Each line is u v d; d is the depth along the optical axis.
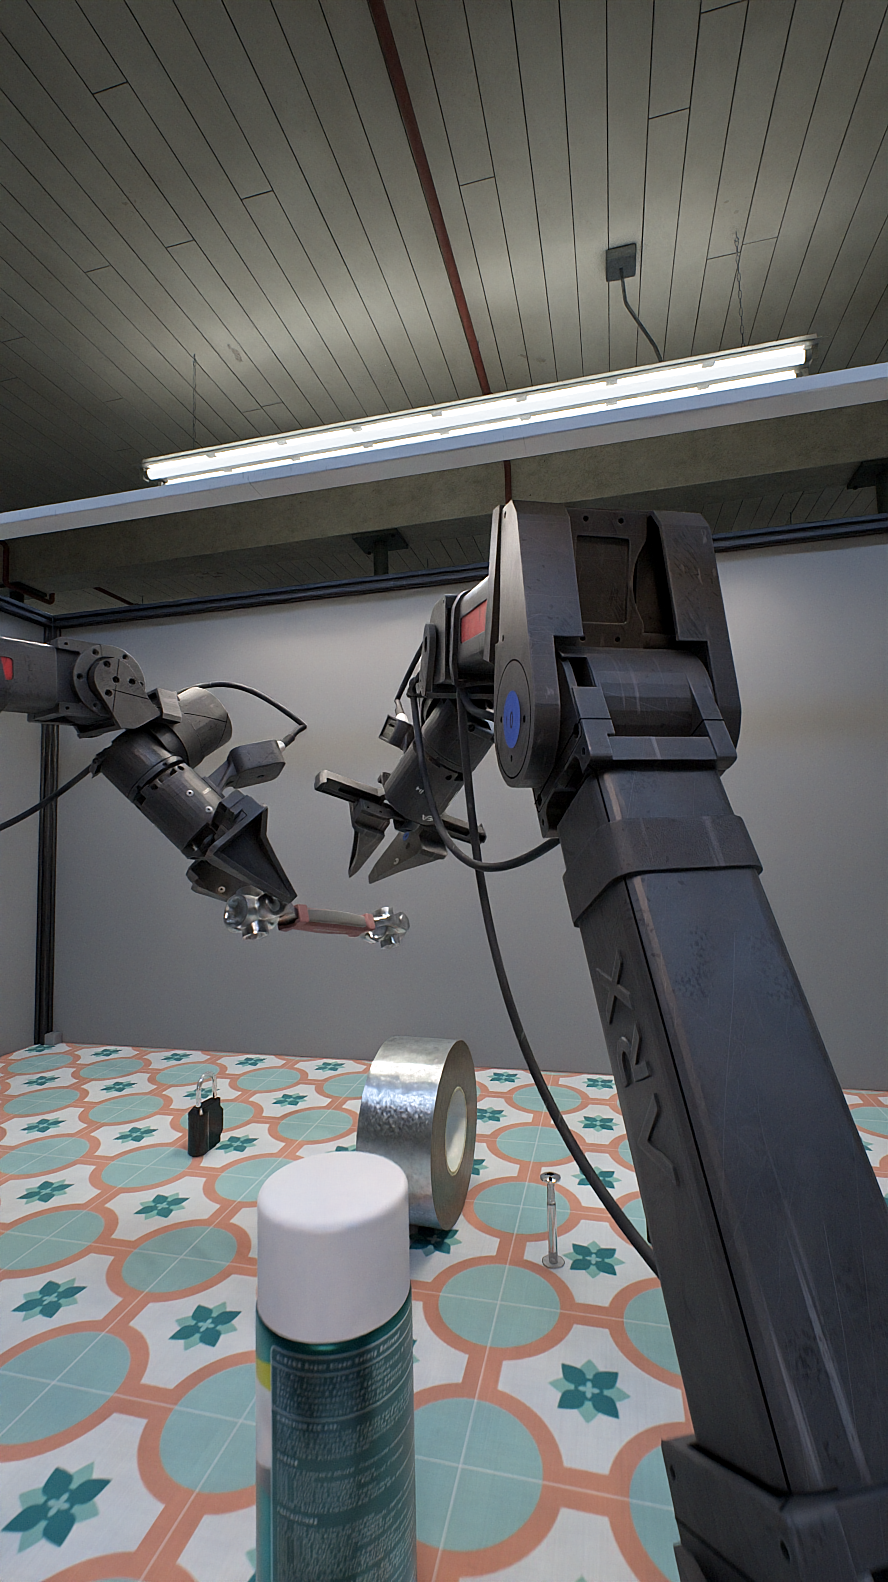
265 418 3.164
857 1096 0.826
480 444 0.701
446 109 1.842
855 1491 0.141
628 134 1.919
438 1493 0.337
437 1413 0.384
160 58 1.708
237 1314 0.469
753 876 0.223
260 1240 0.259
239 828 0.547
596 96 1.819
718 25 1.665
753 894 0.219
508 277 2.399
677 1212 0.184
